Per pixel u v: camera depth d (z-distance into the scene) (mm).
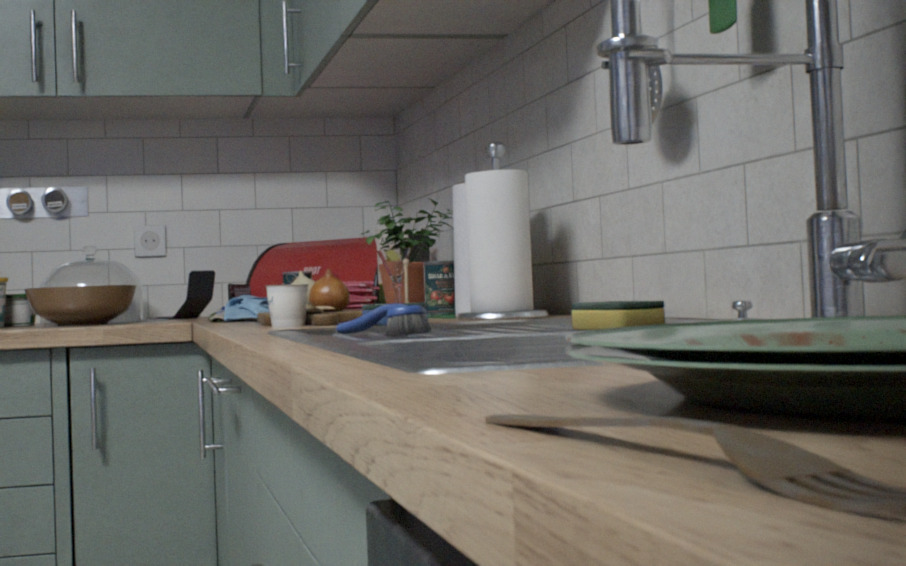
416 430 415
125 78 2483
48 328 2162
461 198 1795
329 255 2450
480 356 1063
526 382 564
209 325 1927
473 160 2258
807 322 558
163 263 2809
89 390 2204
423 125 2641
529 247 1667
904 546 199
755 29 1222
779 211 1187
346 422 558
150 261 2804
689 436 349
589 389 515
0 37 2439
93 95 2469
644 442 340
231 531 1852
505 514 315
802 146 1142
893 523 218
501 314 1616
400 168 2884
